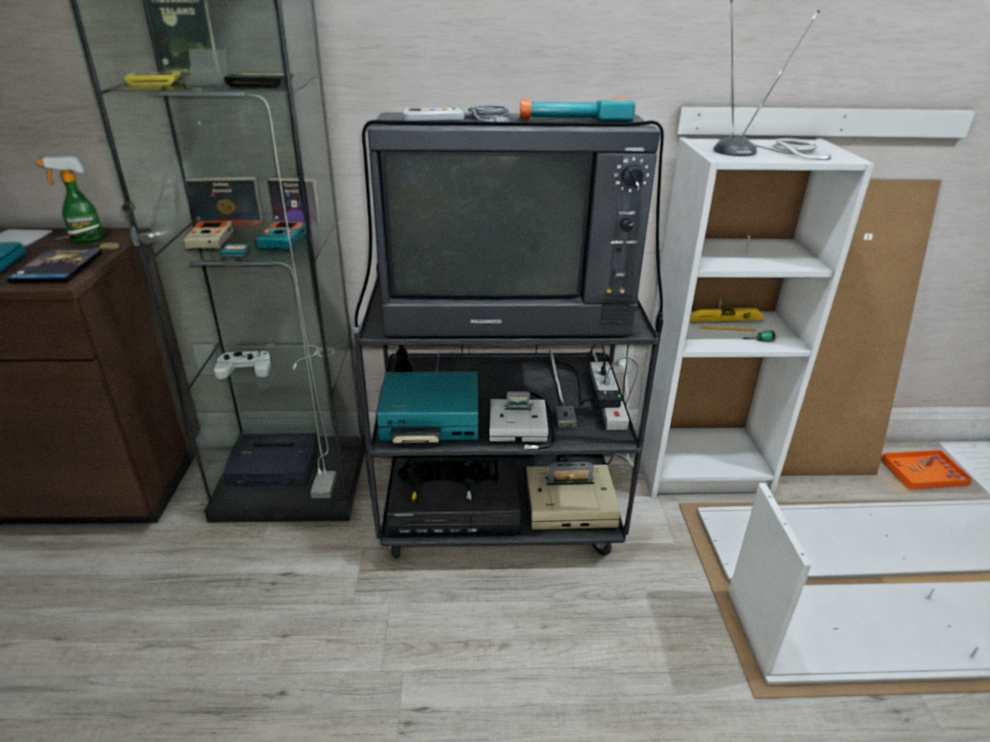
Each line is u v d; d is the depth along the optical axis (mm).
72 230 1766
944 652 1618
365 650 1628
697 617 1725
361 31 1675
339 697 1521
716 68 1745
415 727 1463
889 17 1694
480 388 1894
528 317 1455
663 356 1979
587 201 1375
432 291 1439
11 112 1746
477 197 1331
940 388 2300
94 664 1583
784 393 2021
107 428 1735
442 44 1696
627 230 1343
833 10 1682
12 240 1784
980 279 2087
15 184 1843
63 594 1759
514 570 1854
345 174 1858
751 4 1670
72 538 1933
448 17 1664
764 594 1567
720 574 1845
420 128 1245
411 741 1436
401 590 1789
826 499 2123
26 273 1566
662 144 1297
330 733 1448
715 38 1708
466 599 1766
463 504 1797
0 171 1823
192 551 1897
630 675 1579
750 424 2271
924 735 1459
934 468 2258
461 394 1705
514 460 1963
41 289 1523
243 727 1457
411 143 1256
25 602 1735
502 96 1765
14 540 1923
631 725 1473
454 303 1438
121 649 1619
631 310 1453
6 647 1618
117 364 1735
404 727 1462
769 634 1541
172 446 2052
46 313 1560
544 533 1835
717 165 1581
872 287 2014
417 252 1390
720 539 1939
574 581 1823
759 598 1595
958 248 2030
